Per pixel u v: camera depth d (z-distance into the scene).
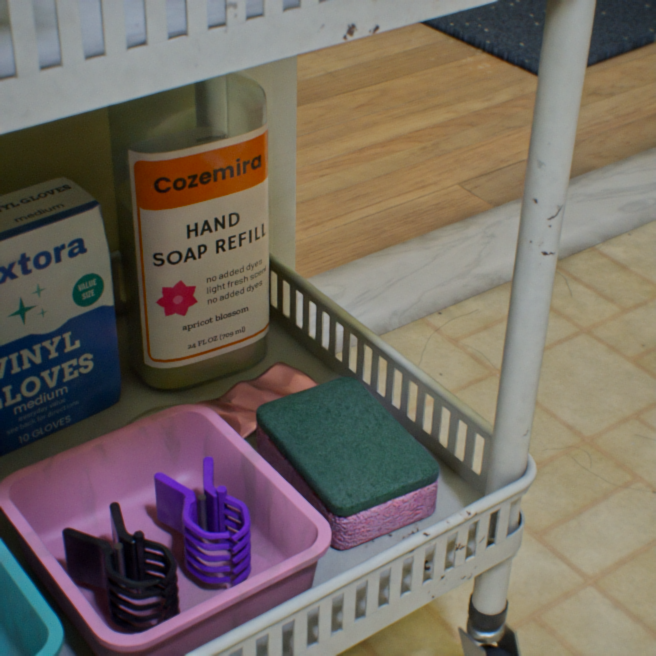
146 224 0.689
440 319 1.066
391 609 0.614
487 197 1.240
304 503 0.618
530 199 0.546
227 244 0.716
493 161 1.301
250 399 0.752
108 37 0.367
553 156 0.531
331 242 1.163
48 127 0.753
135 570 0.611
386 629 0.788
